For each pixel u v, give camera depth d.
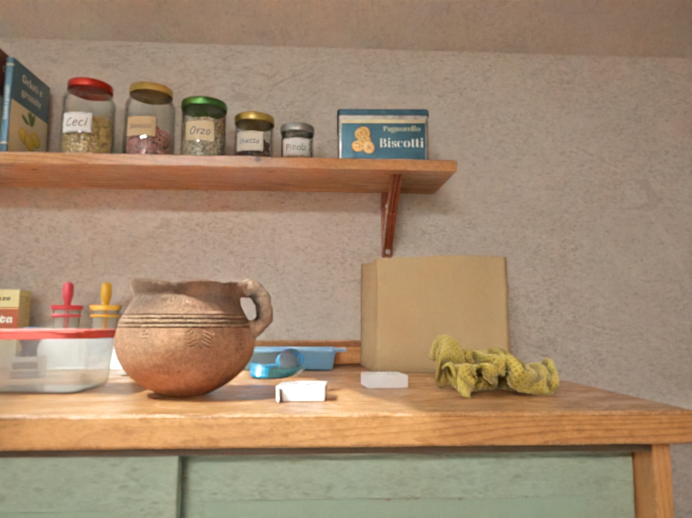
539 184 1.107
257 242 1.061
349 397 0.579
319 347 0.998
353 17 1.053
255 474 0.523
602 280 1.090
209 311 0.556
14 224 1.039
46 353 0.900
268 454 0.499
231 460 0.523
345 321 1.052
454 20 1.063
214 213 1.063
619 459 0.544
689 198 1.121
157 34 1.080
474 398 0.574
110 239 1.046
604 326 1.079
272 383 0.708
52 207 1.047
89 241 1.043
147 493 0.494
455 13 1.049
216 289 0.572
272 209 1.070
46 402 0.539
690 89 1.150
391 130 0.956
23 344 0.768
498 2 1.029
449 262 0.885
